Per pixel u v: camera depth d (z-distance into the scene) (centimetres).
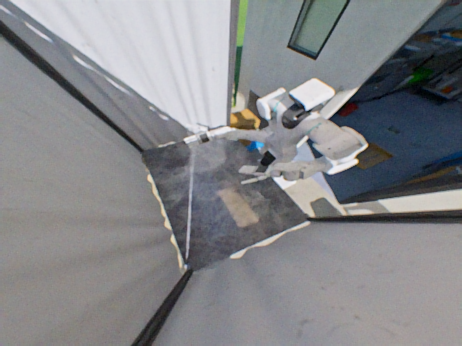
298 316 25.4
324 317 23.0
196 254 81.1
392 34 75.6
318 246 51.0
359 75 95.0
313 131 56.4
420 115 264.2
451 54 268.6
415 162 206.8
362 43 86.7
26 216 26.6
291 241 68.6
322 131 54.8
